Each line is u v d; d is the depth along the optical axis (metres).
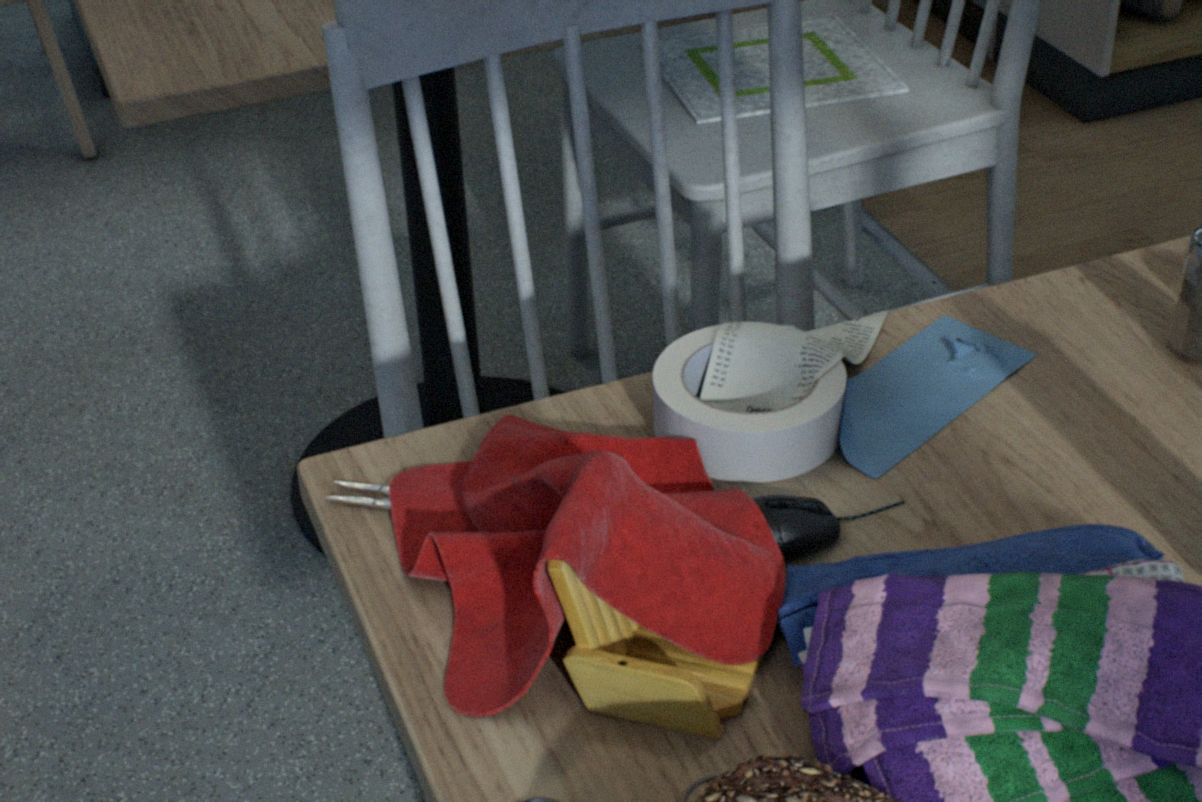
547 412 1.052
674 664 0.859
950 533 0.948
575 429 1.037
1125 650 0.771
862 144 1.956
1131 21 3.051
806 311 1.534
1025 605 0.791
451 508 0.967
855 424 1.032
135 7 1.597
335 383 2.402
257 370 2.434
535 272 2.633
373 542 0.955
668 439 0.987
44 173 2.945
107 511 2.181
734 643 0.863
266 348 2.480
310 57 1.494
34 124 3.103
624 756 0.820
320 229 2.760
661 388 1.006
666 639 0.850
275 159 2.965
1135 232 2.684
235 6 1.593
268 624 2.000
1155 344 1.095
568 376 2.401
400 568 0.936
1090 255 2.631
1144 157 2.887
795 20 1.416
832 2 2.296
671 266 1.469
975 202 2.776
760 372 1.042
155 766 1.824
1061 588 0.798
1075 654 0.767
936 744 0.758
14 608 2.035
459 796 0.802
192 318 2.551
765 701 0.847
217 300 2.591
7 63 3.326
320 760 1.824
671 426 0.997
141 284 2.635
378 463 1.014
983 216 2.738
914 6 3.437
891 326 1.120
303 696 1.903
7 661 1.961
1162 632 0.774
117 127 3.084
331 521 0.971
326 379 2.411
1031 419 1.033
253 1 1.601
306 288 2.613
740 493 0.941
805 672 0.812
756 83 2.086
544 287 2.597
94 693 1.915
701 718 0.822
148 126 3.084
